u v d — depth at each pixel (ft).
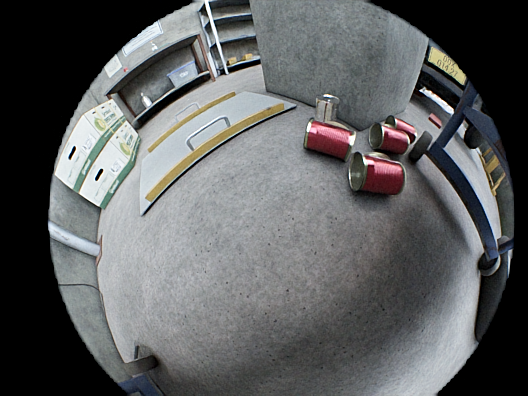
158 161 1.389
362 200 0.956
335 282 0.772
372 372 0.443
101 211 1.463
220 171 1.186
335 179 1.042
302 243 0.884
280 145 1.239
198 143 1.352
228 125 1.194
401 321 0.579
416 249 0.760
